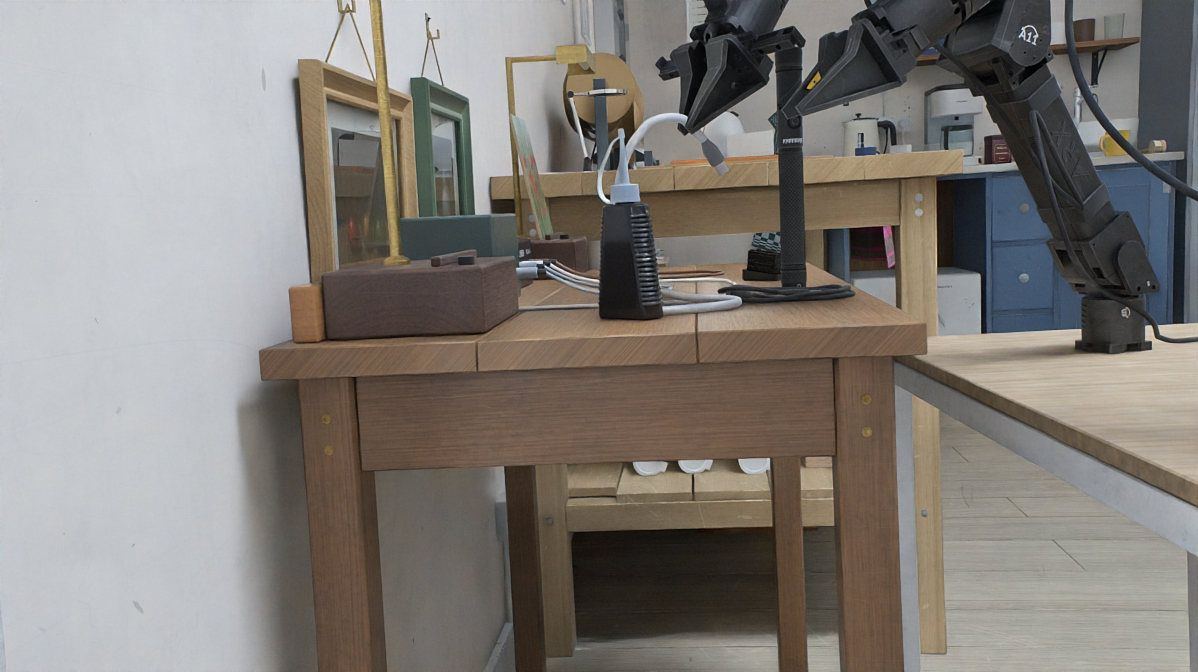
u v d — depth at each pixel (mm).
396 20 1359
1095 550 2501
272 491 913
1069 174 1157
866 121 4385
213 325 817
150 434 722
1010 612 2155
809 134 4672
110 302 681
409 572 1313
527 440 861
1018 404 957
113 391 681
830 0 4602
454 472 1561
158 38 759
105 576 667
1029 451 944
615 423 854
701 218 1915
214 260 823
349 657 887
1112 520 2716
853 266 4689
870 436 834
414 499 1345
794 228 1128
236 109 876
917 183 1875
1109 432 829
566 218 1932
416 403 864
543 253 1530
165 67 766
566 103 2677
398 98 1253
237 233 865
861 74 908
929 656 1966
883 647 853
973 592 2265
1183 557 2442
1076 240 1187
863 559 846
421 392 862
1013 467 3253
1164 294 4117
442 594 1469
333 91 1045
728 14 982
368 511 891
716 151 987
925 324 801
